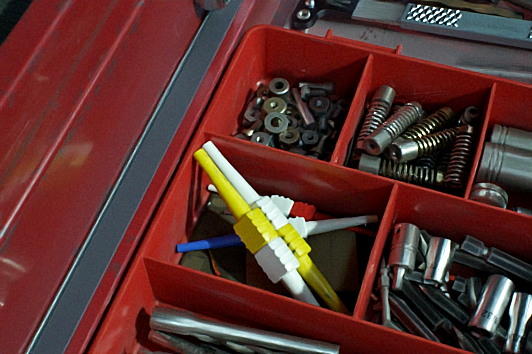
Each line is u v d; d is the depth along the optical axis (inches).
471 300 13.46
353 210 14.59
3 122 8.85
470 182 13.49
